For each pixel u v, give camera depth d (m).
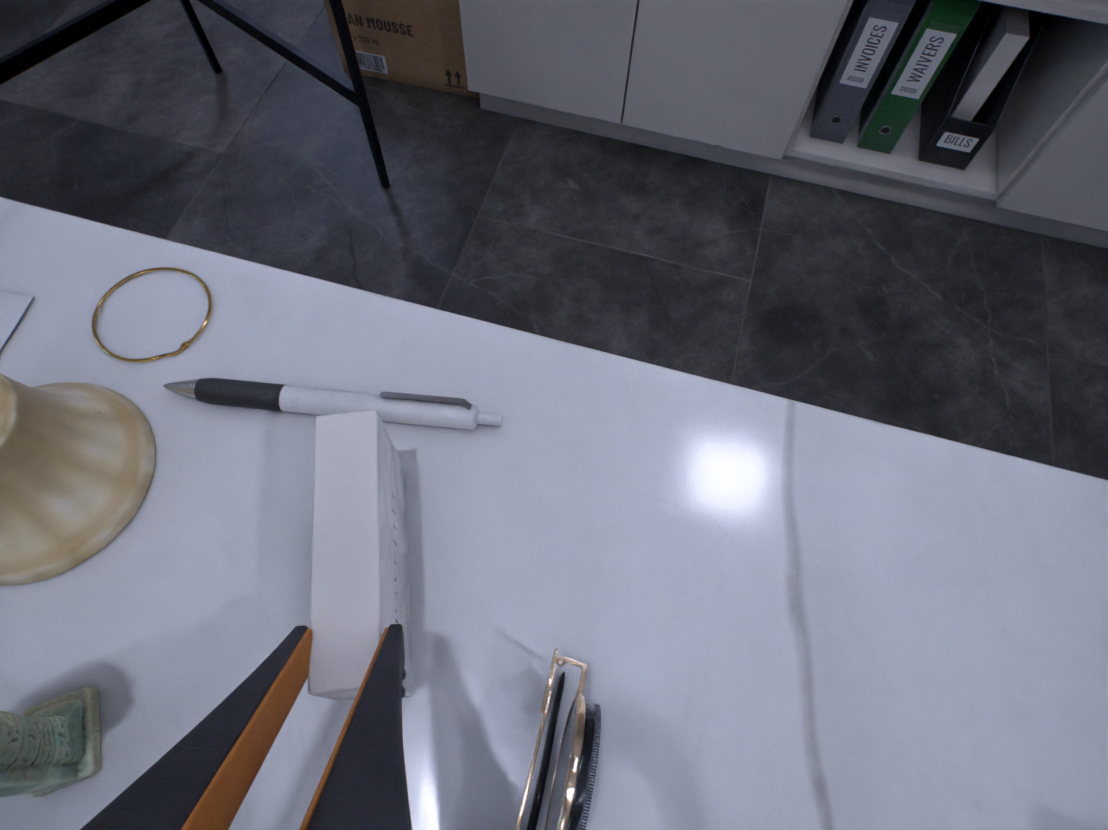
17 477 0.230
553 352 0.303
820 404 1.312
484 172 1.549
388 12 1.508
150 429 0.278
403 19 1.514
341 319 0.307
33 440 0.232
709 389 0.297
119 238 0.323
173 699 0.236
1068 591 0.263
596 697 0.241
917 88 1.311
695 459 0.282
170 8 1.763
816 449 0.286
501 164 1.562
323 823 0.127
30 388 0.245
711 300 1.412
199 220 1.462
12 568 0.246
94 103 1.605
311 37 1.732
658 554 0.264
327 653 0.193
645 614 0.254
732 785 0.230
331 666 0.191
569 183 1.543
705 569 0.262
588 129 1.605
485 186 1.531
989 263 1.478
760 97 1.341
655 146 1.595
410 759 0.230
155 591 0.252
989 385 1.343
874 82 1.453
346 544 0.206
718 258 1.461
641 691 0.242
